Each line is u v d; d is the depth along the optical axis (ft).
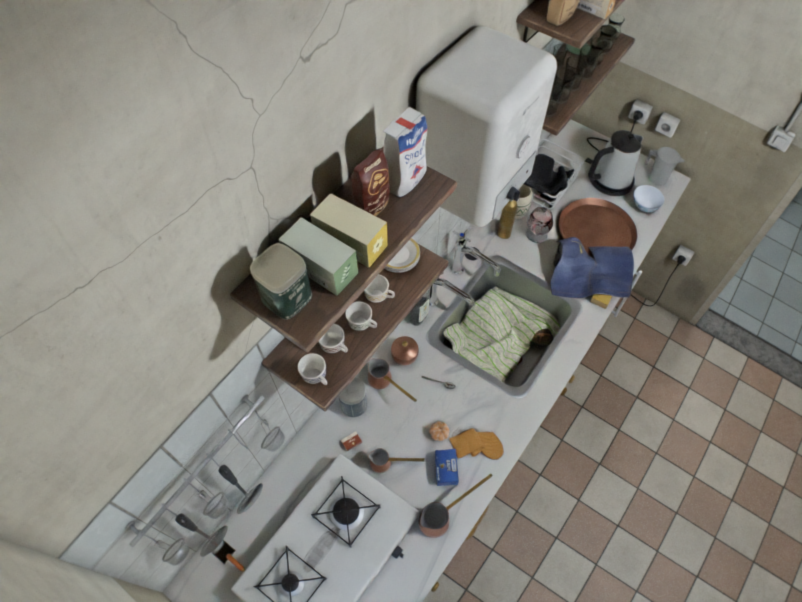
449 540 5.602
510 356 7.031
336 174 4.184
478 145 4.380
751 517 8.443
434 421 6.223
